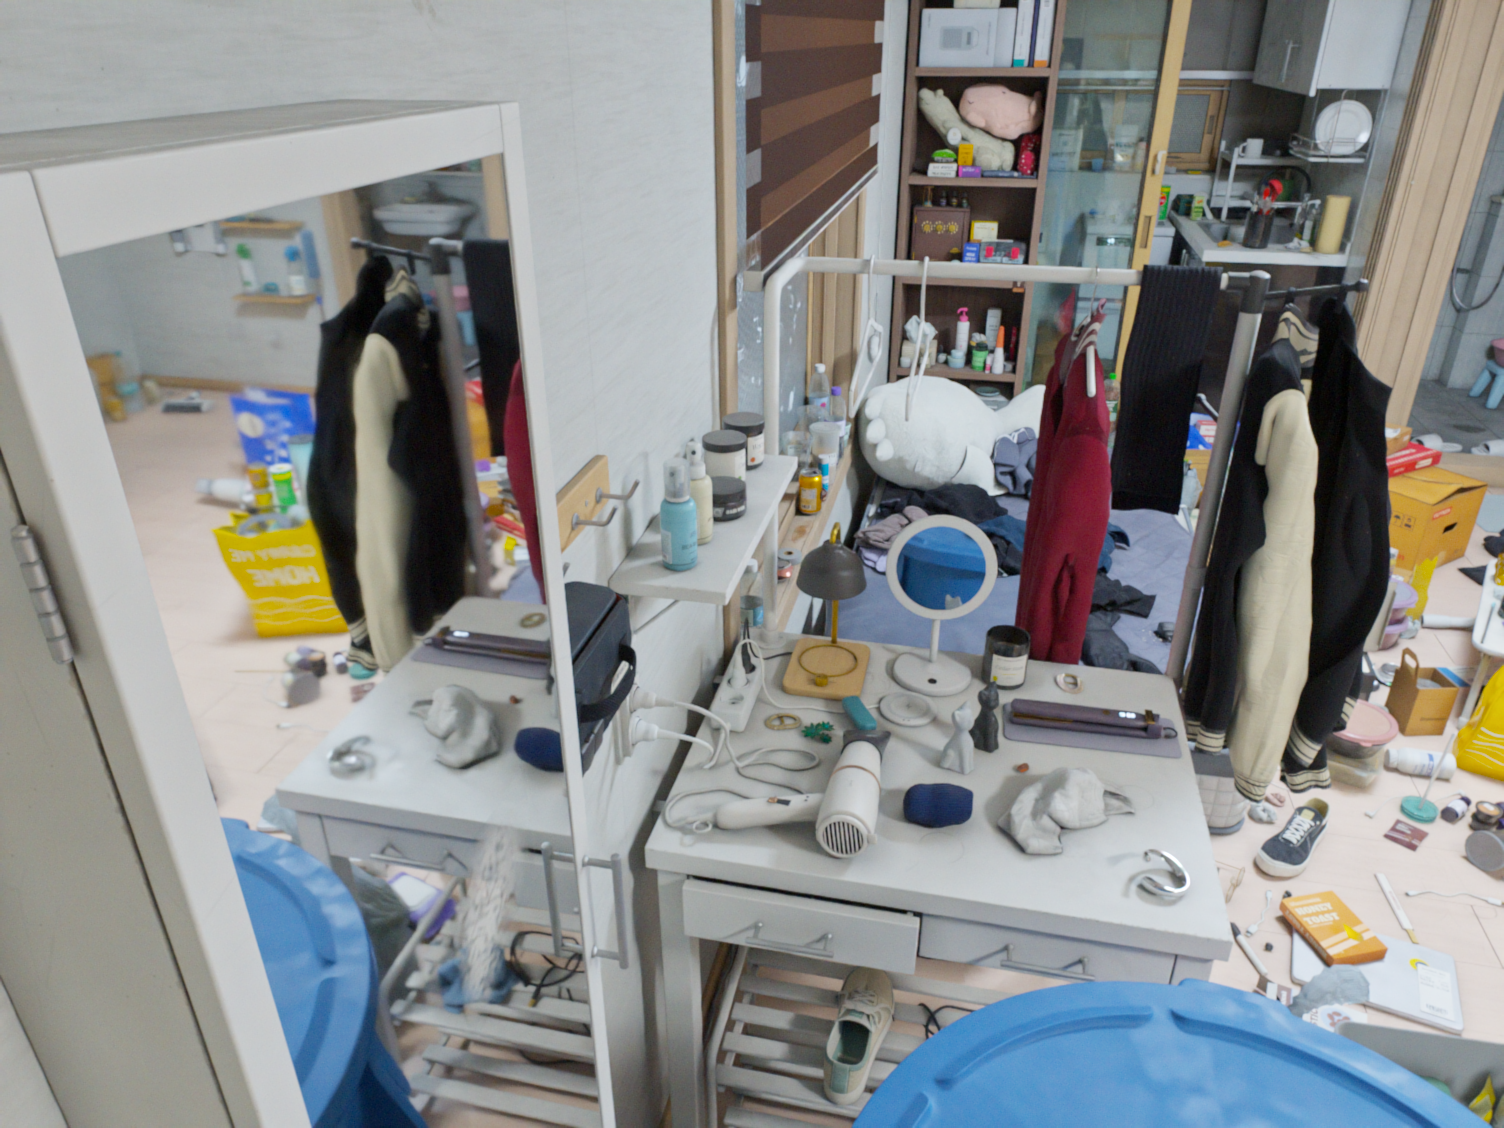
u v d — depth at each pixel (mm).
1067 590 1763
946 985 1864
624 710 1359
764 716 1730
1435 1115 976
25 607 382
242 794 467
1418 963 2192
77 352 357
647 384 1361
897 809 1522
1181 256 5424
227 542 441
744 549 1357
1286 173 5577
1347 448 1616
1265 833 2572
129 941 459
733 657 1893
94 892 449
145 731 404
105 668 387
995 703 1602
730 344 1714
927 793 1479
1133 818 1504
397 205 541
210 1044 481
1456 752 2811
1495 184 5426
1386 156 4280
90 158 363
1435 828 2586
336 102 647
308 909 525
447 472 619
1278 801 2667
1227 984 2165
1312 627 1724
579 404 1139
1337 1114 978
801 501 2926
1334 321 1641
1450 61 3887
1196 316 1680
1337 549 1662
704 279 1579
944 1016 1805
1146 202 4351
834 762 1621
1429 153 4028
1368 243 4387
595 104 1101
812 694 1773
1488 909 2348
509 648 729
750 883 1437
